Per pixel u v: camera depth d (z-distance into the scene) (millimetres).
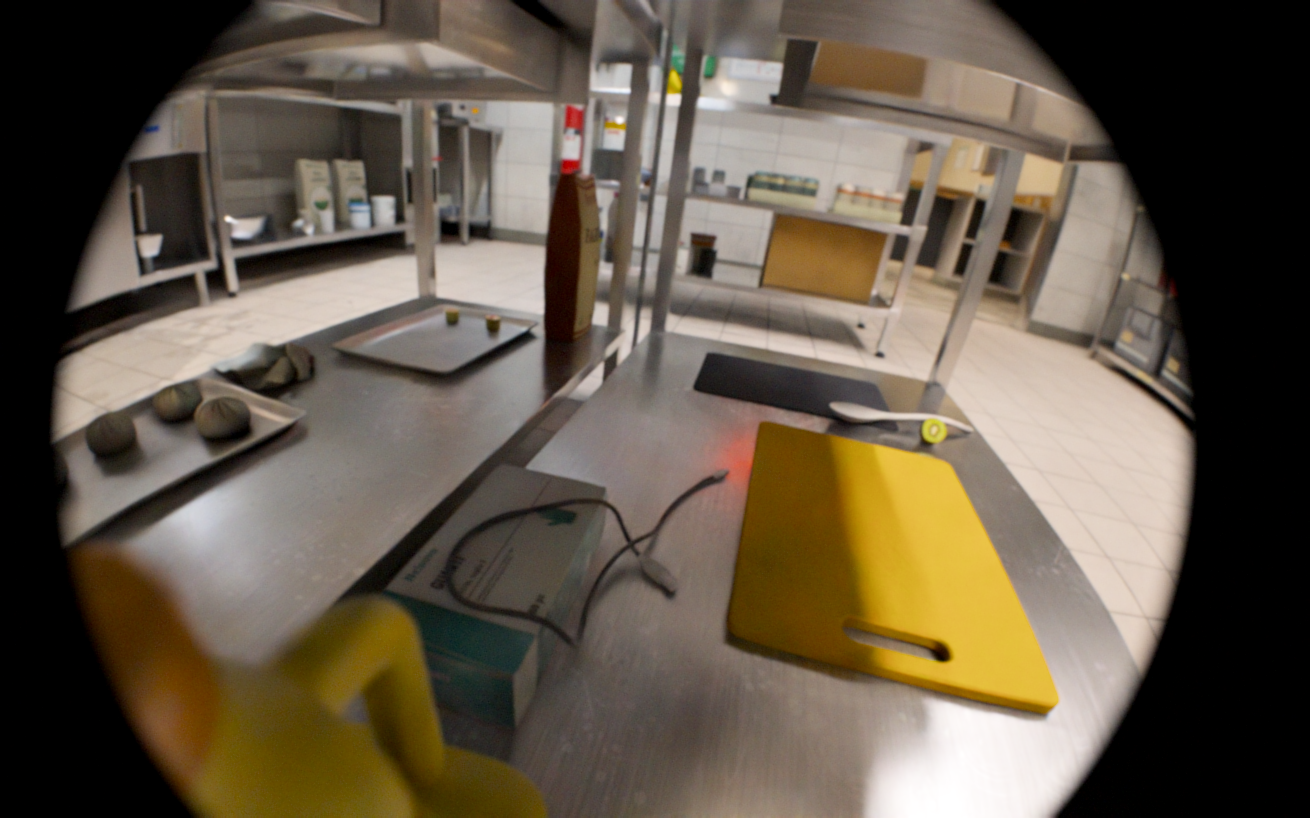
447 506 599
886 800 304
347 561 478
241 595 420
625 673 382
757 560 495
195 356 1375
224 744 68
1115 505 1152
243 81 711
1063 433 1570
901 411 945
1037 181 4450
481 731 327
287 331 1633
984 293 4726
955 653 405
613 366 1326
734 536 549
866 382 1068
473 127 3261
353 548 495
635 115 1050
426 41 453
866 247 2034
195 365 1318
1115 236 2776
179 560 442
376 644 130
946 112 681
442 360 977
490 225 3865
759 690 379
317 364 902
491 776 193
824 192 3236
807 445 735
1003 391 1902
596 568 482
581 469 639
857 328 2543
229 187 2344
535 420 820
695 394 907
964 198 4583
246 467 593
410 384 863
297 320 1746
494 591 359
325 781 79
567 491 480
